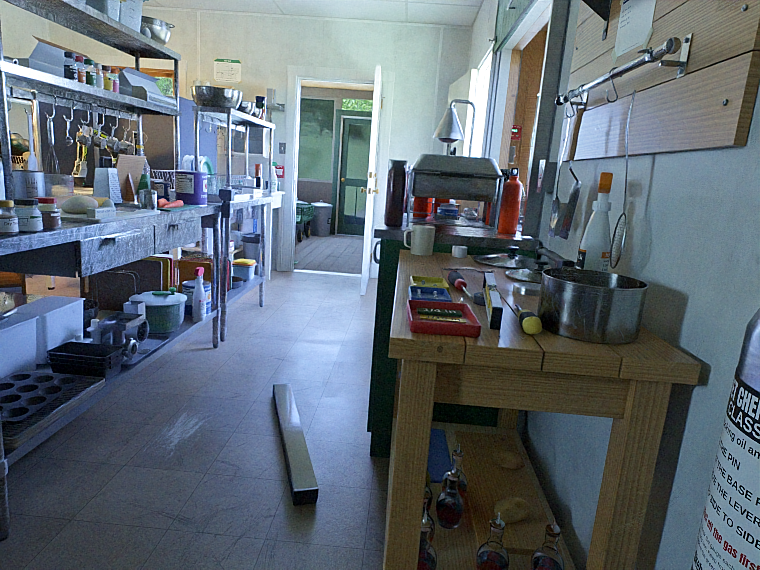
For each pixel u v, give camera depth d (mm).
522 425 1933
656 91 1043
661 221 1021
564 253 1615
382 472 1964
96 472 1834
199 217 2607
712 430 807
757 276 734
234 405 2417
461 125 4448
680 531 871
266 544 1547
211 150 4495
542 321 944
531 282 1372
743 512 451
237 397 2502
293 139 5316
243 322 3687
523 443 1915
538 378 879
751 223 756
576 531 1330
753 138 766
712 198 857
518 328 939
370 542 1587
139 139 2914
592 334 876
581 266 1129
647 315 1047
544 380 879
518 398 888
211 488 1792
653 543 953
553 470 1550
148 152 4658
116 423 2177
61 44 5257
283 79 5214
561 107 1778
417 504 920
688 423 873
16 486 1727
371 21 5054
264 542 1554
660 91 1026
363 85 8058
